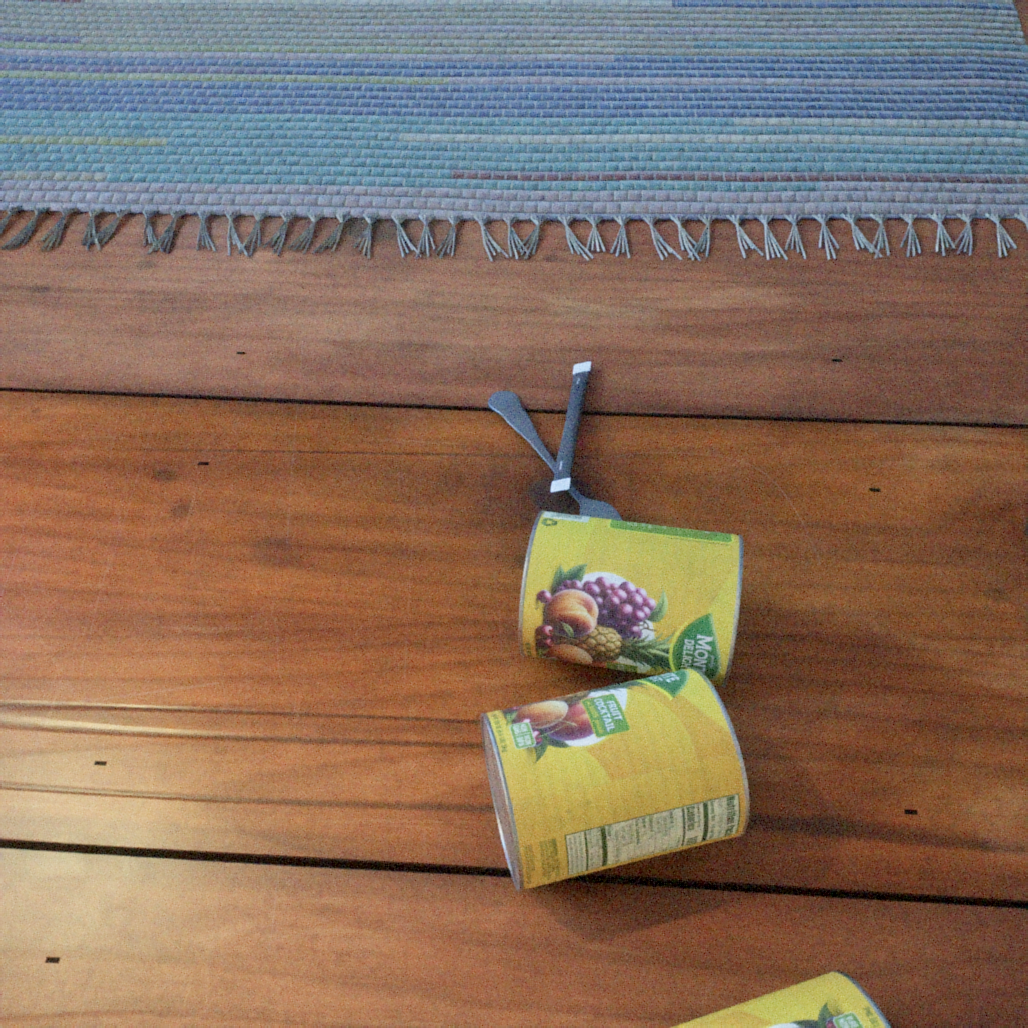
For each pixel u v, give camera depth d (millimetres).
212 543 542
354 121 769
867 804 453
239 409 600
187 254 685
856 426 586
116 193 719
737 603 426
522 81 798
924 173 720
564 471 553
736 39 831
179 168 735
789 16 851
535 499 557
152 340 636
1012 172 719
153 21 860
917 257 673
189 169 734
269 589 524
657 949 417
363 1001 407
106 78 808
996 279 659
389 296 659
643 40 832
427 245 685
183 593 523
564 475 552
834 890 431
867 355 620
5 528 550
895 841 443
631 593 435
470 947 419
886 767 463
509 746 391
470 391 607
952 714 478
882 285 657
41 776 465
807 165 728
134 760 469
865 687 487
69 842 447
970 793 455
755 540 539
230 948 420
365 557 535
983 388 602
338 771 464
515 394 602
